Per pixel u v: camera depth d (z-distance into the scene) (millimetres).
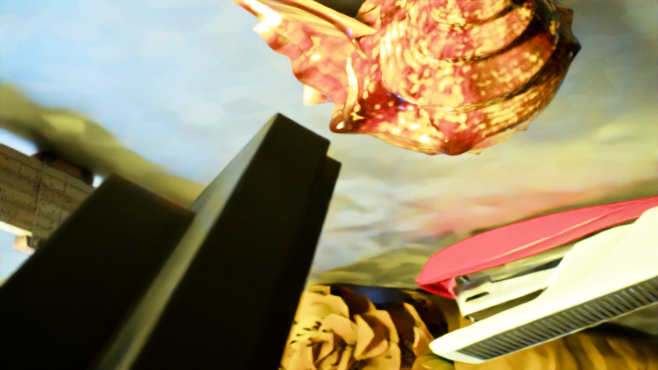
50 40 213
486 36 158
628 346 508
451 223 349
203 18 208
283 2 174
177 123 257
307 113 255
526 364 418
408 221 344
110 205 55
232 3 202
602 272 310
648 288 312
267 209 50
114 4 201
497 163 296
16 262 368
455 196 322
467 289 352
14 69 225
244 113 253
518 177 308
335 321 388
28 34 210
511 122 178
